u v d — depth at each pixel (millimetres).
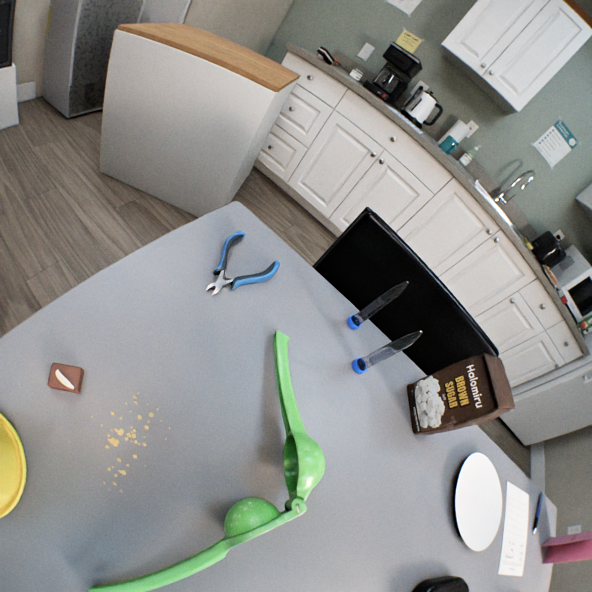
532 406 1523
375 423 335
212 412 249
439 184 1305
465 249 1411
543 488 1424
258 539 194
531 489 423
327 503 245
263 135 1319
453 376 326
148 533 157
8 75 741
